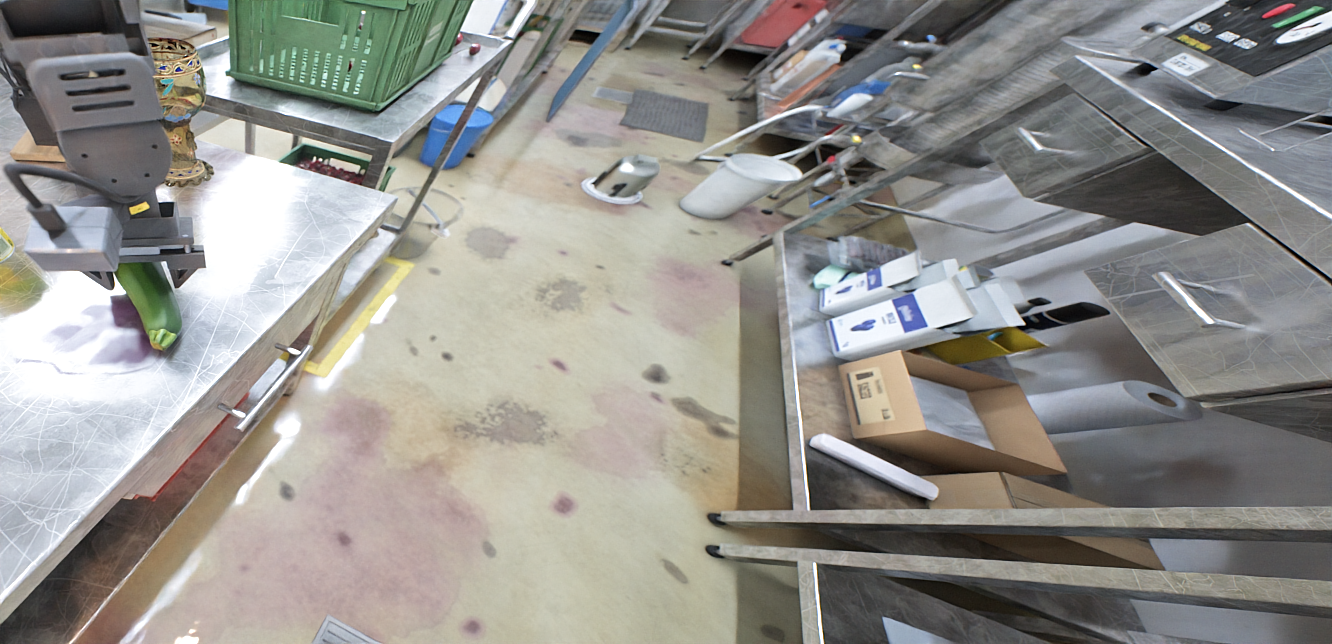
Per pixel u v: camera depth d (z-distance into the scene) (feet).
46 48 0.626
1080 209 2.856
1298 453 2.606
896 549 2.759
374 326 4.685
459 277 5.253
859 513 2.648
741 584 3.199
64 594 2.415
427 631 2.932
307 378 4.215
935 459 3.108
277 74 2.117
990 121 3.590
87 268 0.701
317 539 3.277
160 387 1.045
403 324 4.722
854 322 3.805
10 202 1.499
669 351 4.631
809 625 2.512
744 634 2.997
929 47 5.488
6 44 0.614
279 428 3.858
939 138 4.573
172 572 3.095
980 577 2.081
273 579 3.093
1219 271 2.014
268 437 3.798
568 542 3.339
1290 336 1.750
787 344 3.911
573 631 2.967
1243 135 2.355
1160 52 2.919
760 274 5.529
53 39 0.625
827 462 3.131
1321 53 2.281
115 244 0.710
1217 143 2.274
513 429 3.949
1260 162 2.139
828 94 8.044
